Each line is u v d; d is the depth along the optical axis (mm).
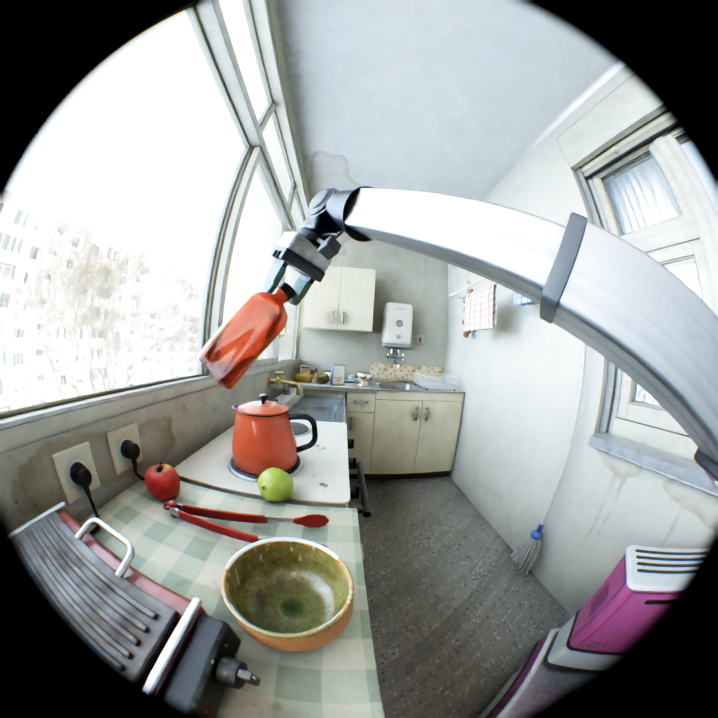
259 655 77
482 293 1266
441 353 2368
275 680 51
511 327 1314
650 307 73
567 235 115
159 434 383
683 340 51
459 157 1102
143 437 328
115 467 228
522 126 654
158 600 63
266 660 73
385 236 274
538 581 605
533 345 1105
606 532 397
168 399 434
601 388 633
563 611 339
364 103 756
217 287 676
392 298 2301
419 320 2333
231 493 377
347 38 310
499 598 590
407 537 1171
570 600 357
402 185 1536
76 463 139
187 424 501
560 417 858
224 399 729
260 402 512
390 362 2328
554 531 682
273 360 1373
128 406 298
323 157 1241
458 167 1206
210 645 50
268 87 516
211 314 688
